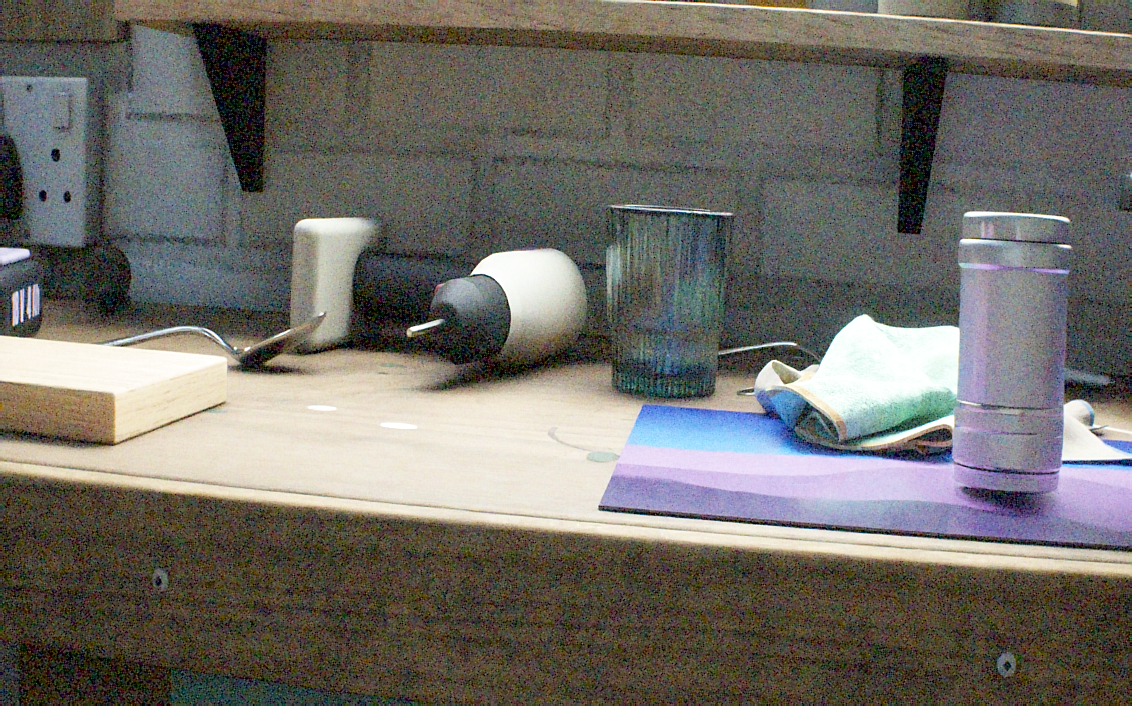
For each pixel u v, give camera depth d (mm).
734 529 548
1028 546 541
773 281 1147
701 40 1006
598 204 1162
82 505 560
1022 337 602
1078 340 1116
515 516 549
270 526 549
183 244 1214
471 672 542
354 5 1025
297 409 747
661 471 637
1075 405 822
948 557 520
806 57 1082
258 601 552
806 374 814
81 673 618
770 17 985
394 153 1182
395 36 1117
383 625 546
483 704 543
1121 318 1110
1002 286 604
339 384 837
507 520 542
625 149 1156
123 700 616
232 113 1131
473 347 847
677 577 529
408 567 543
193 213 1211
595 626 534
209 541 553
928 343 837
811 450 706
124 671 615
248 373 857
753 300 1150
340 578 547
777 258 1145
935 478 653
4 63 1226
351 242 990
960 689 517
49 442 623
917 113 1032
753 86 1138
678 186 1152
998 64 1004
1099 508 604
